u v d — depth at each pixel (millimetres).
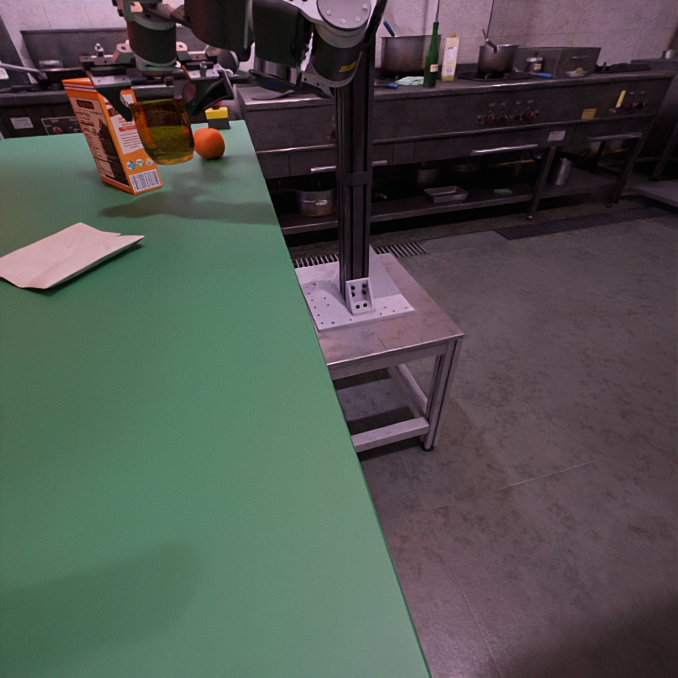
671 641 773
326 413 276
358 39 389
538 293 1816
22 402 295
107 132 648
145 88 1666
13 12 1909
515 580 869
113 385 307
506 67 2063
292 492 228
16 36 1962
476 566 894
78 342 353
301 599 184
